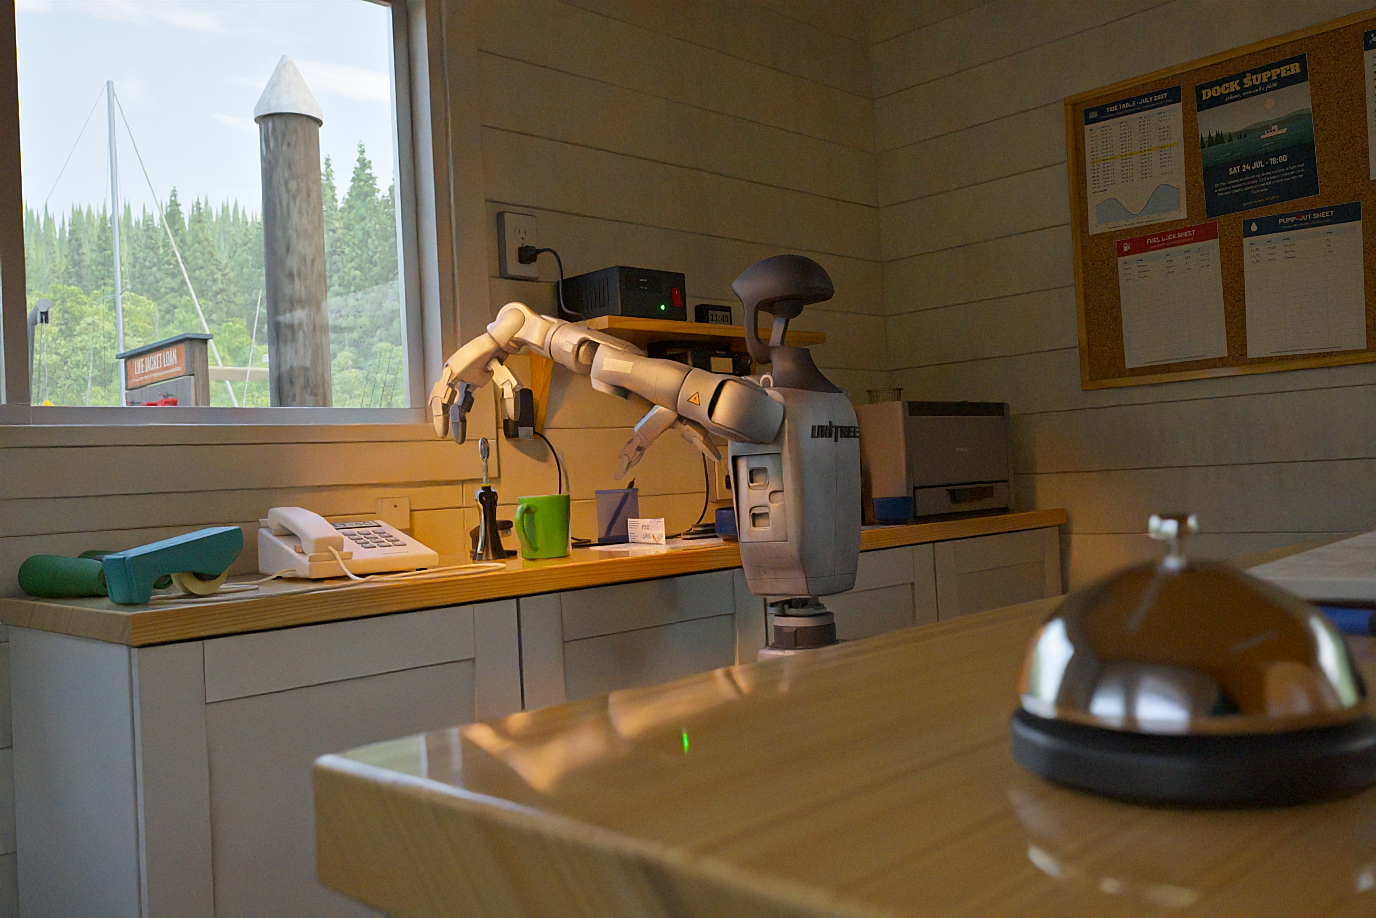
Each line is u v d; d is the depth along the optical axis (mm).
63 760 1419
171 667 1273
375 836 326
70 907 1412
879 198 3023
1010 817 256
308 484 1874
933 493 2400
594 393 2318
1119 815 253
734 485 1632
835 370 2860
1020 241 2742
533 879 275
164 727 1264
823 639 1641
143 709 1250
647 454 2409
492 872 286
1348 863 217
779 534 1591
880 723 358
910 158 2953
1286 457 2338
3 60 1636
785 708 389
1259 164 2348
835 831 253
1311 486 2306
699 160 2565
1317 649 261
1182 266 2461
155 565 1340
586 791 297
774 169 2741
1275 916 194
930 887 216
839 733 347
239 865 1321
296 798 1372
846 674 448
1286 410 2336
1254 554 872
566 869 266
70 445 1632
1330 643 265
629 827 264
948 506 2436
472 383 1733
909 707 380
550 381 2196
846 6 2973
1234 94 2379
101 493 1655
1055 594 2628
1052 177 2681
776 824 260
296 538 1662
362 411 2025
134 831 1257
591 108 2353
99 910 1339
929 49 2907
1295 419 2324
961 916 201
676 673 1810
